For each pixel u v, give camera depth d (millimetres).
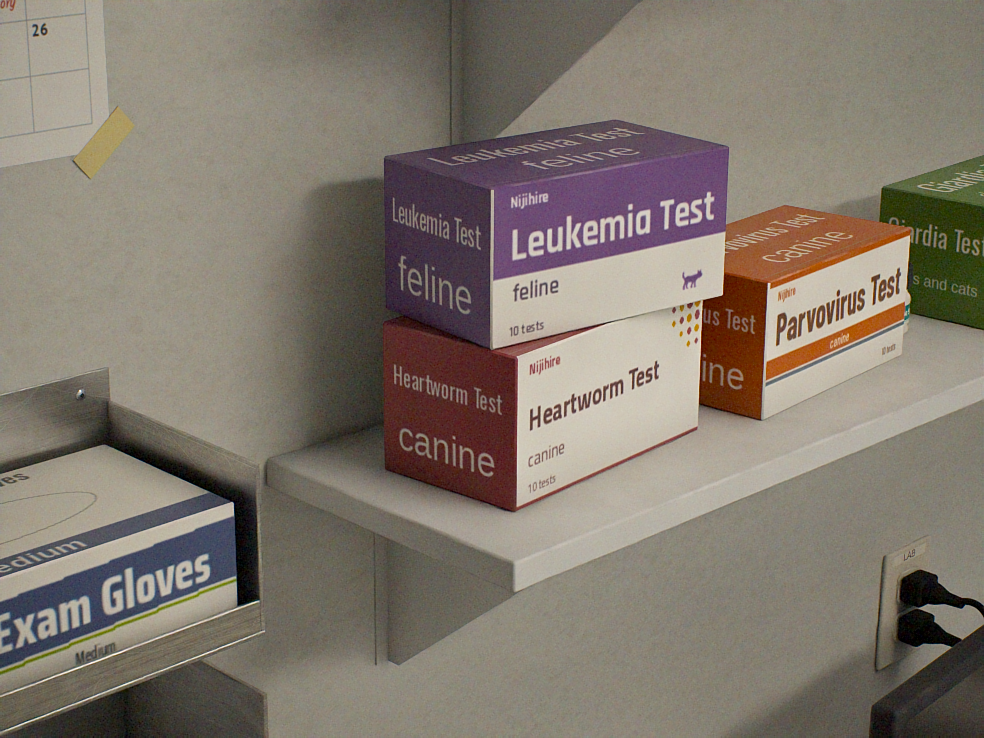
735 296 1297
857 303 1371
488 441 1157
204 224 1166
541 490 1171
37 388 1108
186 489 1075
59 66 1072
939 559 1851
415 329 1176
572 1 1199
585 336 1173
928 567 1841
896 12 1603
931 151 1685
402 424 1200
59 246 1100
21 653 983
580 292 1169
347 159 1231
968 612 1913
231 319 1196
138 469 1103
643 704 1579
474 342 1149
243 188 1180
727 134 1487
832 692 1774
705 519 1580
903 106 1640
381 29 1226
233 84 1157
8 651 977
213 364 1195
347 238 1246
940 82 1670
